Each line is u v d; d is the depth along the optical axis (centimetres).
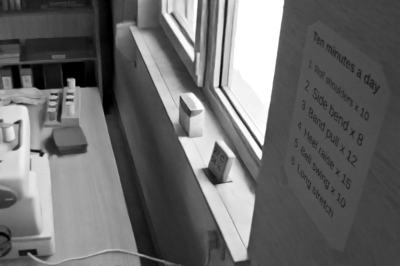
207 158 141.9
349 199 67.4
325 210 74.3
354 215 66.5
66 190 165.2
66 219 153.4
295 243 86.3
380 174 60.1
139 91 243.3
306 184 79.6
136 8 226.1
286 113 84.4
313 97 74.3
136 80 249.1
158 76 184.9
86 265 137.8
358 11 60.6
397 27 53.9
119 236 147.9
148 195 252.2
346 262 70.0
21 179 123.8
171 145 181.8
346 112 65.9
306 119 77.2
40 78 355.3
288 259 89.9
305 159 79.0
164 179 203.2
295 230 85.8
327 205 73.6
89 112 208.3
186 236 173.9
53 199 161.1
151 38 216.0
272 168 92.9
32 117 203.7
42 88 359.9
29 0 322.4
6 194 121.8
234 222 119.9
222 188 130.7
